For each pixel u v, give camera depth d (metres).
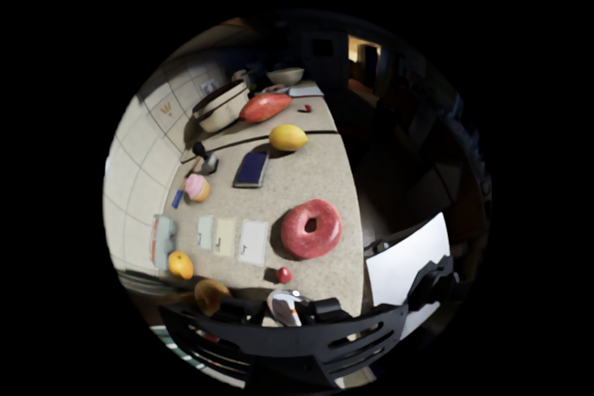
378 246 0.954
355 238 0.184
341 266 0.170
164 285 0.139
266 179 0.245
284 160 0.259
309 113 0.331
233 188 0.247
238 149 0.297
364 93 2.307
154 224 0.162
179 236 0.218
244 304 0.062
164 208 0.267
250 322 0.073
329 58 1.475
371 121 1.656
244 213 0.222
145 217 0.171
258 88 0.517
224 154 0.299
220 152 0.307
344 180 0.226
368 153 1.365
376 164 1.290
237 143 0.322
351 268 0.166
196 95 0.298
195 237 0.213
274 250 0.191
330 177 0.231
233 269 0.183
